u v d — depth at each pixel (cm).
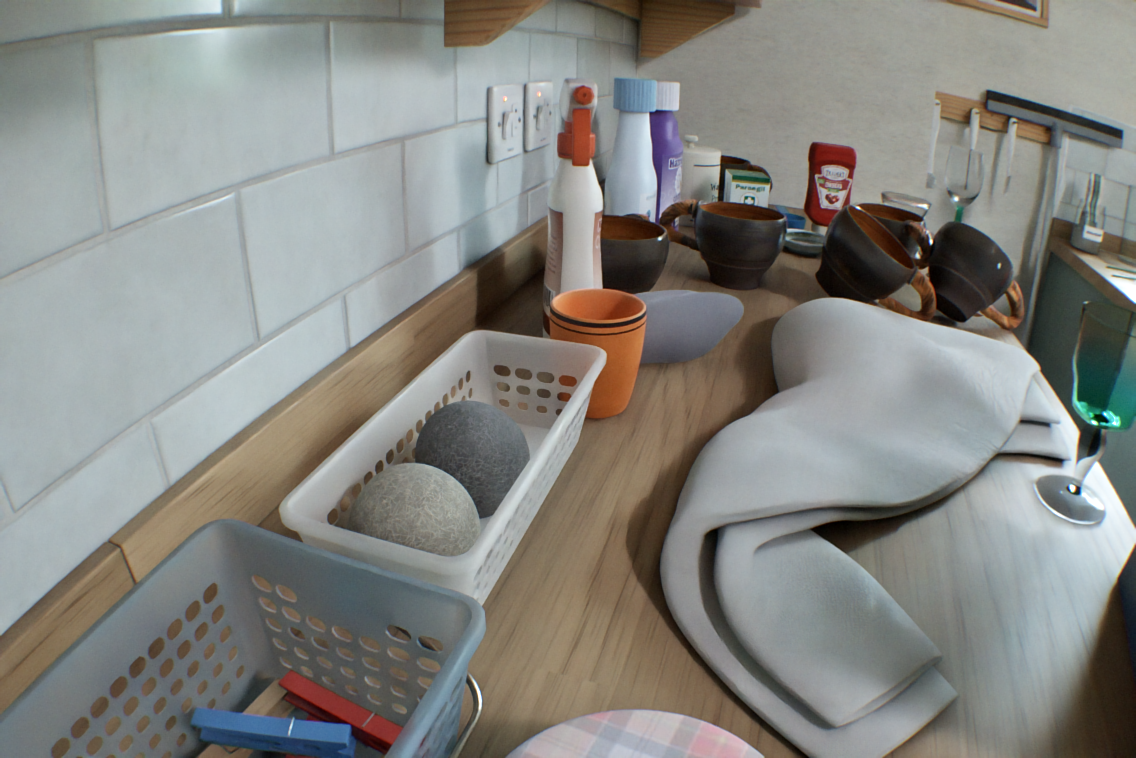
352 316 52.0
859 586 34.9
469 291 68.7
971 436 48.9
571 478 47.8
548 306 63.7
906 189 124.6
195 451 37.4
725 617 33.9
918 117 117.0
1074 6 121.0
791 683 29.7
